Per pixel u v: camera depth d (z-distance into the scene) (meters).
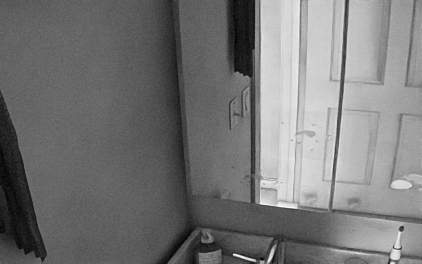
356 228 1.407
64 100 0.917
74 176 0.982
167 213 1.418
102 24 0.986
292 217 1.455
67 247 0.991
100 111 1.033
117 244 1.179
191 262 1.528
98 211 1.082
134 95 1.150
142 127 1.209
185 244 1.487
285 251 1.407
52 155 0.909
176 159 1.419
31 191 0.867
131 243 1.244
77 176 0.992
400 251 1.291
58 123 0.911
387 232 1.382
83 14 0.923
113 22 1.020
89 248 1.068
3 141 0.707
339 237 1.440
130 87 1.128
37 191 0.883
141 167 1.235
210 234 1.448
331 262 1.468
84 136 0.994
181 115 1.401
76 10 0.901
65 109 0.924
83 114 0.979
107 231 1.129
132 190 1.210
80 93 0.959
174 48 1.297
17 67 0.788
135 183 1.219
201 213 1.552
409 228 1.354
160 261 1.422
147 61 1.179
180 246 1.544
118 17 1.034
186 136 1.430
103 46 1.003
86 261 1.063
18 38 0.777
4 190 0.766
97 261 1.105
